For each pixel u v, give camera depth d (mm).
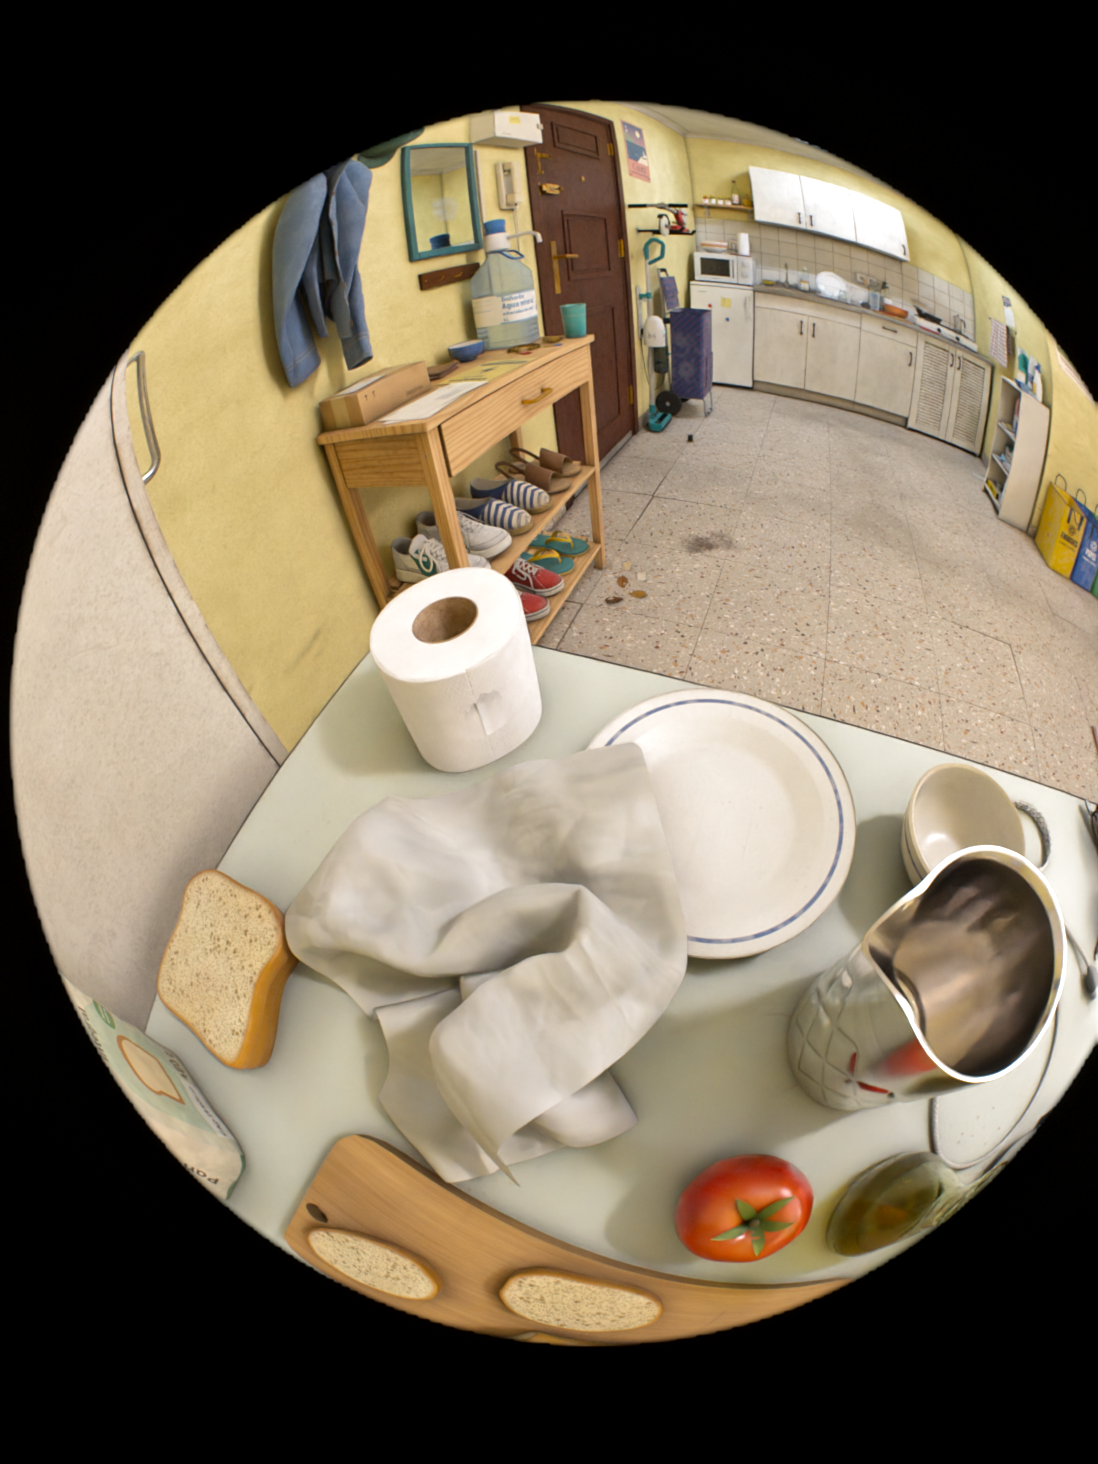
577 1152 208
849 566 1745
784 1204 138
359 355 755
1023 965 137
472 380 924
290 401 760
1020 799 305
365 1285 108
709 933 267
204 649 318
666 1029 250
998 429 1935
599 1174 199
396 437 814
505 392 946
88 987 174
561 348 1082
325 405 808
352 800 360
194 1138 131
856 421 2903
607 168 1360
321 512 955
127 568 223
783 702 1355
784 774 335
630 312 2120
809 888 276
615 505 2105
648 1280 139
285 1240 116
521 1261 151
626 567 1796
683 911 279
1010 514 2001
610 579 1757
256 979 233
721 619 1585
